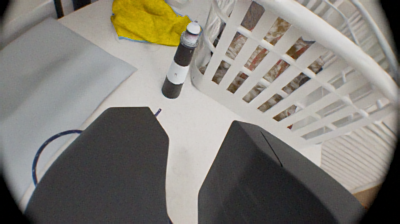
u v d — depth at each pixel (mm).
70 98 258
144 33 391
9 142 207
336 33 171
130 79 333
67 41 331
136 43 387
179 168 273
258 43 230
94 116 275
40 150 206
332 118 255
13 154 196
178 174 268
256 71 263
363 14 413
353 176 734
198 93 365
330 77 214
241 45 470
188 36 234
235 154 75
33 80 269
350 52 171
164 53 397
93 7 409
